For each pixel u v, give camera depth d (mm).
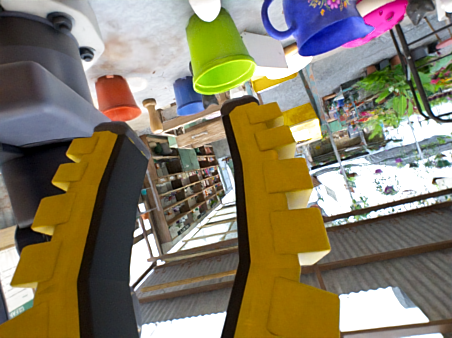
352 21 338
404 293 1826
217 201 7290
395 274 1976
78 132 211
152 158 4102
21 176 204
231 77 439
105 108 434
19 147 199
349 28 345
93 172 68
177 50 442
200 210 6258
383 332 1449
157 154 5052
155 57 443
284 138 61
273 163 57
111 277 60
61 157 215
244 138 64
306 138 1860
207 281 2874
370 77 4216
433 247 2077
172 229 4678
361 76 4976
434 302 1604
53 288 50
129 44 383
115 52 392
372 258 2200
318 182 4794
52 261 53
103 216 62
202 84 421
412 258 2089
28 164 204
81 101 209
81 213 60
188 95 548
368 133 15387
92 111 230
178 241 4752
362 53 3444
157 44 405
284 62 508
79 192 64
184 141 1985
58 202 63
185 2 330
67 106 176
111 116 499
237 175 60
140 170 85
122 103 444
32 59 218
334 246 2693
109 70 438
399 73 4104
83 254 55
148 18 339
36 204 203
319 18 295
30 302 2052
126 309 59
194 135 1913
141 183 85
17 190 205
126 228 71
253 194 54
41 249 56
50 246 56
